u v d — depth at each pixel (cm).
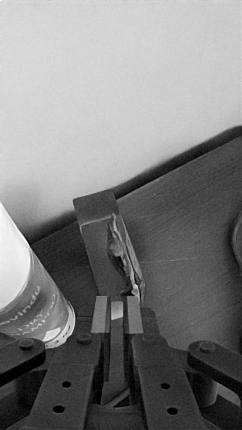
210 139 36.1
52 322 19.0
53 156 24.3
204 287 26.4
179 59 23.1
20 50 15.9
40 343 9.9
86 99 21.5
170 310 25.6
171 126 29.8
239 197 30.7
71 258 27.8
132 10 17.5
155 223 29.4
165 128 29.5
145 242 28.5
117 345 24.3
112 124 25.1
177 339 24.4
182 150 34.6
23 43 15.6
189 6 19.2
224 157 33.1
